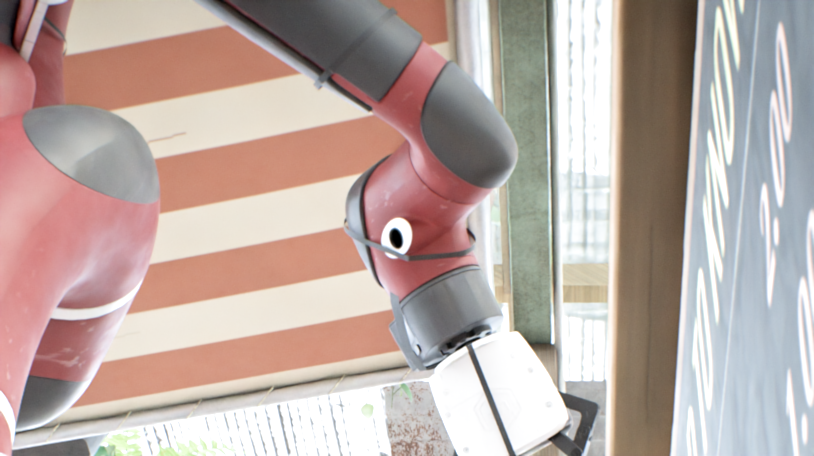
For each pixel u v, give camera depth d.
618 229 0.824
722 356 0.549
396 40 1.572
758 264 0.456
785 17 0.392
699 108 0.590
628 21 0.731
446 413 1.686
